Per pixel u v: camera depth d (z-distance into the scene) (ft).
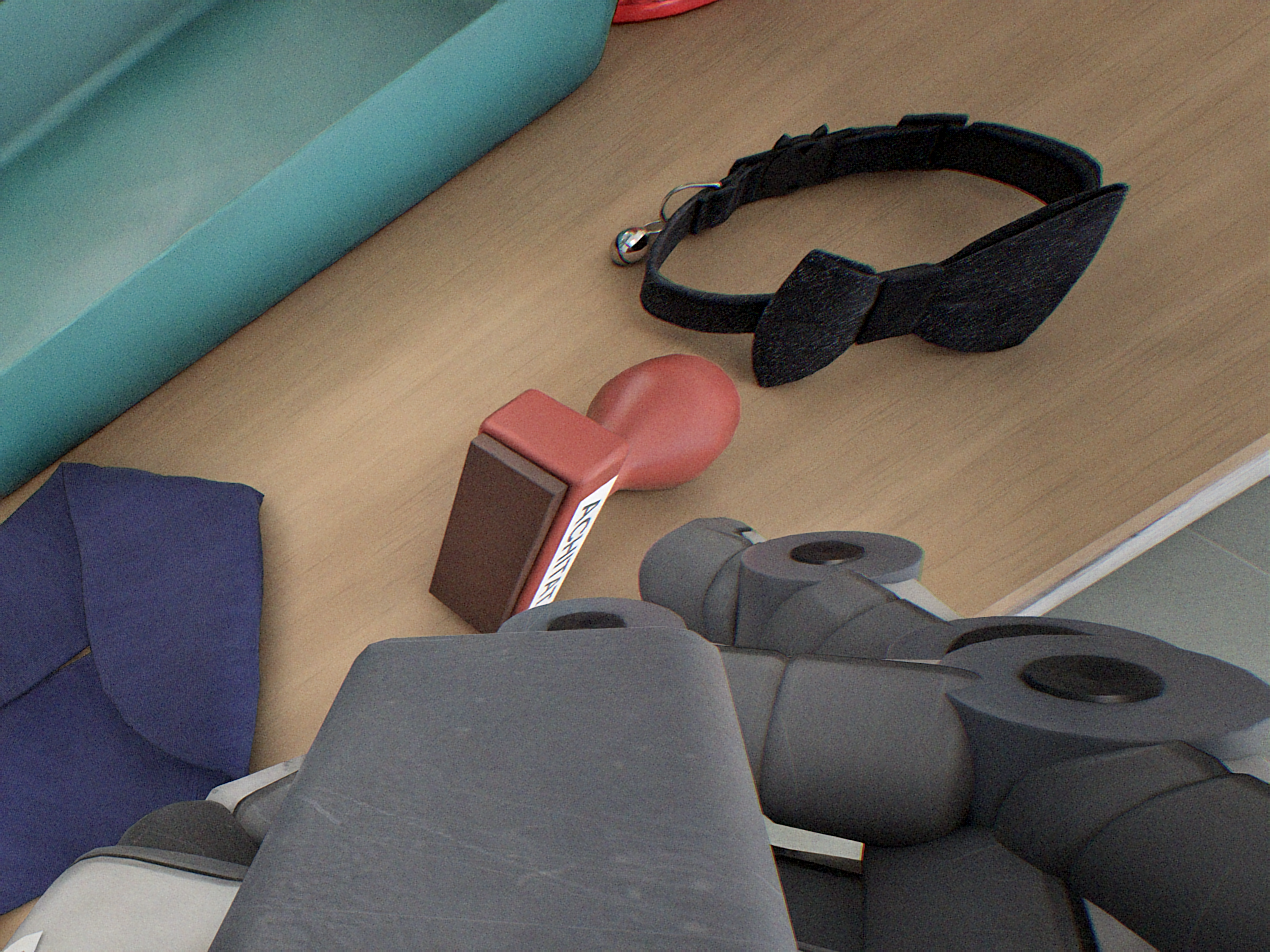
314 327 0.862
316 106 0.971
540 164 0.828
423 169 0.820
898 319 0.596
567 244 0.782
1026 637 0.206
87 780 0.759
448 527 0.609
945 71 0.701
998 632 0.253
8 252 1.097
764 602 0.344
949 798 0.195
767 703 0.221
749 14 0.798
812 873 0.246
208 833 0.225
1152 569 2.801
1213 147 0.602
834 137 0.672
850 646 0.291
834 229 0.688
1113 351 0.579
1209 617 2.699
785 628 0.325
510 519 0.546
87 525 0.843
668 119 0.789
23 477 0.915
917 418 0.611
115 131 1.104
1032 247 0.537
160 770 0.729
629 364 0.713
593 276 0.758
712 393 0.572
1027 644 0.204
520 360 0.755
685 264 0.728
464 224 0.837
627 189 0.778
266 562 0.780
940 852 0.198
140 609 0.796
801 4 0.780
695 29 0.816
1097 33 0.664
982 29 0.702
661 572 0.406
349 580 0.740
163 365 0.874
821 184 0.706
